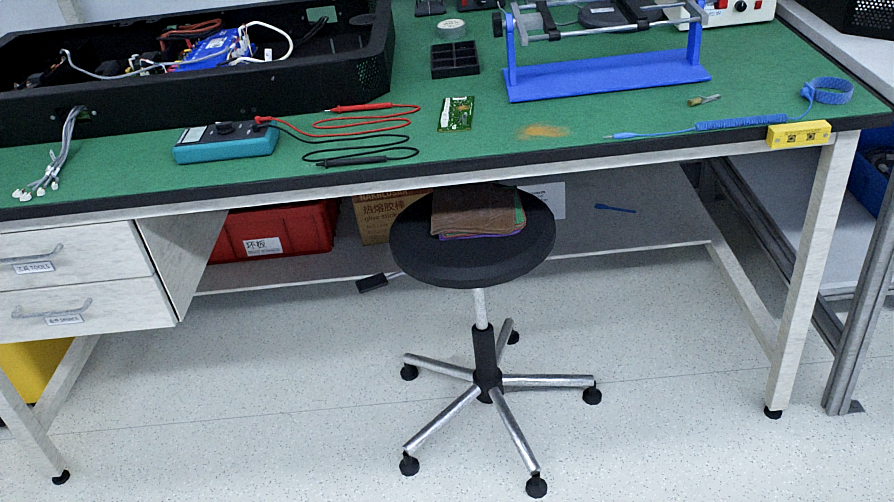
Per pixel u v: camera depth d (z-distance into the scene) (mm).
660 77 1287
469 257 1291
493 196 1404
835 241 1765
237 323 2081
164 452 1713
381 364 1878
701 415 1630
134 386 1911
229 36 1612
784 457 1517
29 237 1252
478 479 1555
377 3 1553
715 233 1891
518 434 1531
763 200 1943
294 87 1319
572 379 1655
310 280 1896
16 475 1705
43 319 1366
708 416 1626
